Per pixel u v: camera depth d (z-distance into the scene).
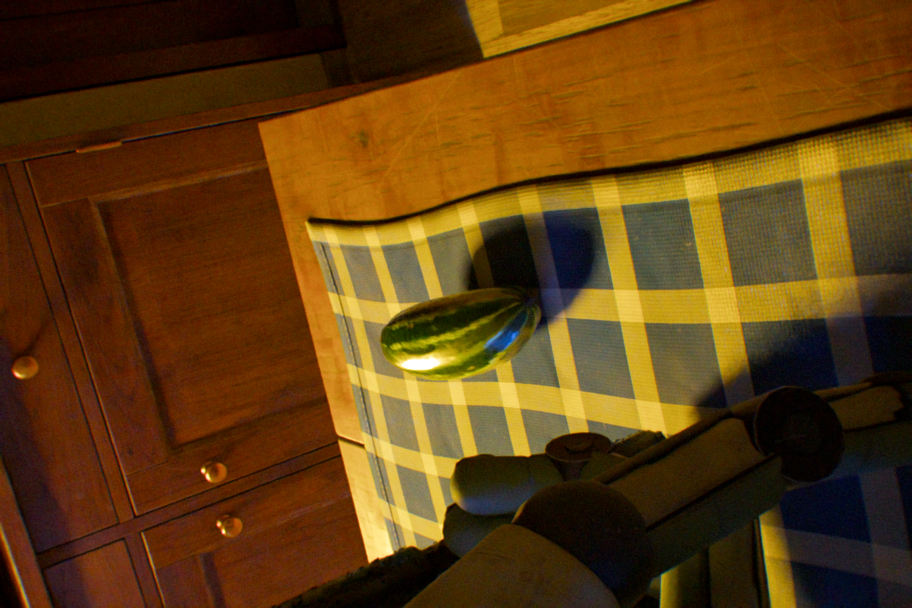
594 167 0.287
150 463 1.301
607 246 0.290
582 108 0.283
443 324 0.328
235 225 1.331
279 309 1.377
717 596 0.152
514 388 0.356
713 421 0.162
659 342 0.285
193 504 1.338
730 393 0.268
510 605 0.131
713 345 0.268
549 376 0.336
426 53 1.635
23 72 1.553
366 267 0.421
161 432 1.306
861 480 0.241
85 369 1.246
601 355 0.309
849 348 0.232
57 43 1.725
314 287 0.476
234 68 1.734
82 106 1.607
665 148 0.262
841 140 0.216
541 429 0.350
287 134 0.448
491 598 0.132
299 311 1.393
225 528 1.328
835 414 0.160
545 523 0.143
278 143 0.459
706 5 0.237
